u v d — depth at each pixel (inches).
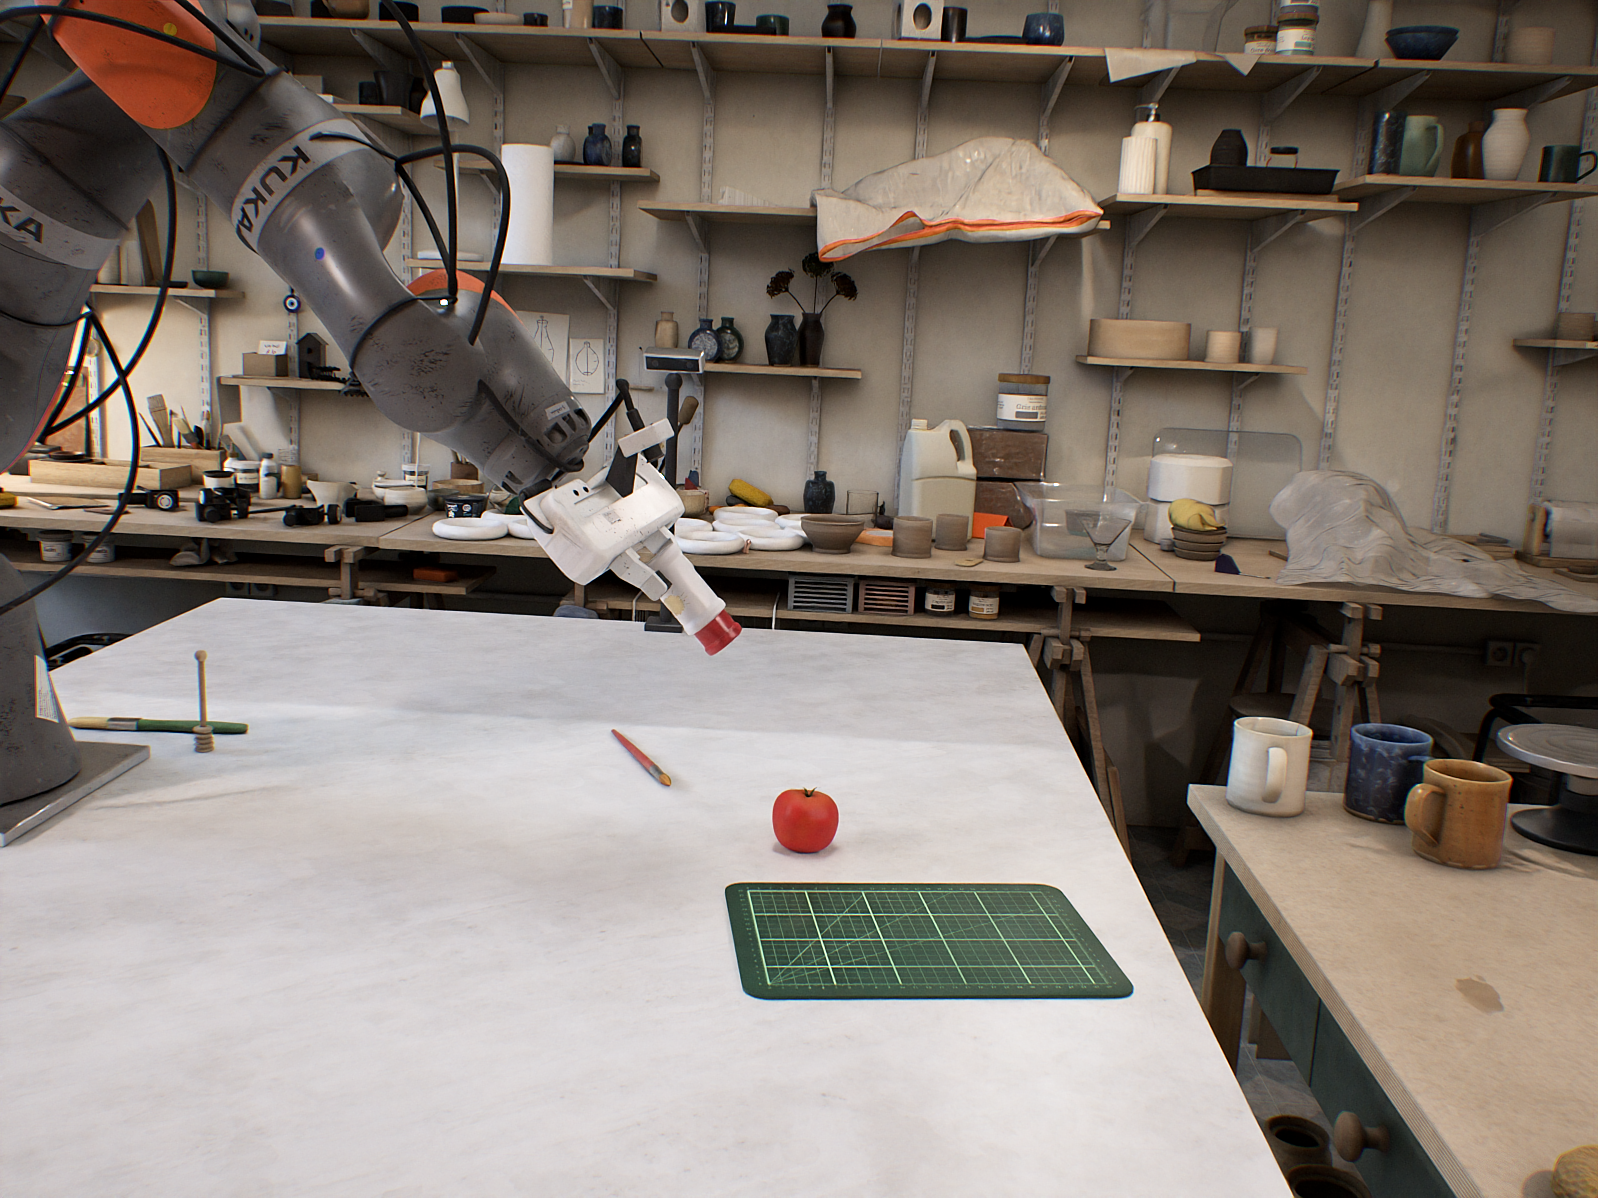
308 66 156.17
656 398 160.51
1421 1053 43.17
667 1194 33.03
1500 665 159.09
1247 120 151.94
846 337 158.19
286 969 43.12
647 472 52.86
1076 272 155.64
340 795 58.31
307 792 58.48
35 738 55.39
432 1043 39.24
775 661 84.27
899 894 50.60
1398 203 152.59
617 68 151.70
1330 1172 61.20
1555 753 61.18
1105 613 137.40
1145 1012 42.95
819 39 135.98
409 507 143.82
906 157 154.48
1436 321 154.52
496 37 139.69
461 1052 38.84
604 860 52.77
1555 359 153.59
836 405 159.57
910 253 155.62
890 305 157.32
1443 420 156.31
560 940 45.96
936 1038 40.81
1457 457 156.92
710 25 143.66
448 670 78.75
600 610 130.65
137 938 44.71
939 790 62.44
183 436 159.17
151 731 65.52
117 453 164.96
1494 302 153.85
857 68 147.60
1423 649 159.93
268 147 47.63
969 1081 38.57
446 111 138.04
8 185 49.34
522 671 79.28
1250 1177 34.77
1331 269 154.15
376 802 57.70
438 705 71.88
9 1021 39.35
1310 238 153.71
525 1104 36.46
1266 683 162.48
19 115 50.09
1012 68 143.41
